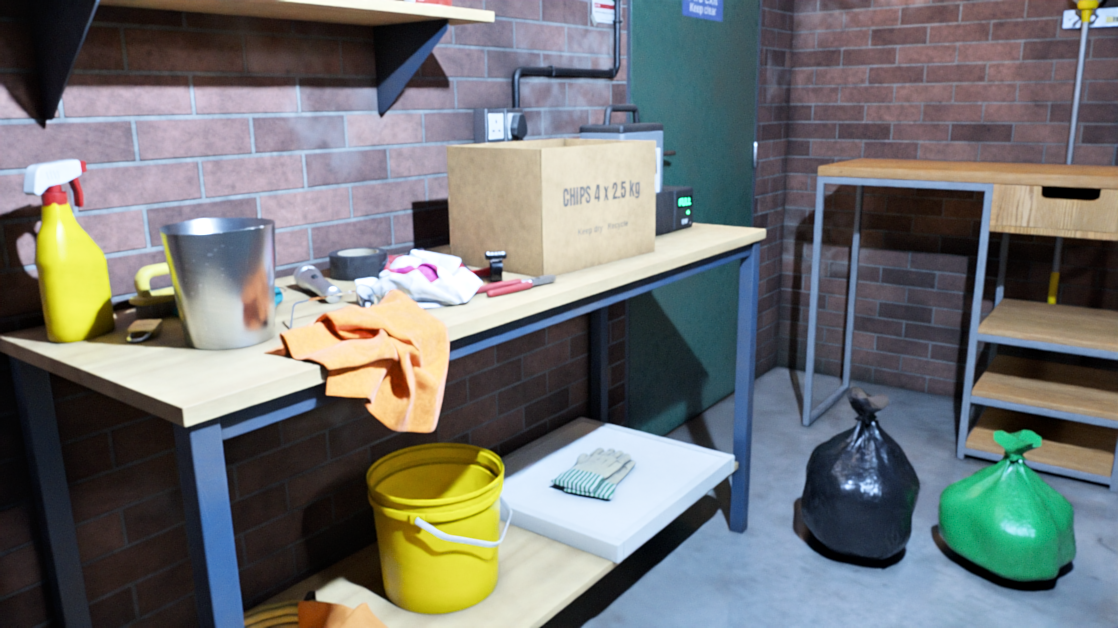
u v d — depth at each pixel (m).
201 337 1.168
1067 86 3.007
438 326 1.270
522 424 2.388
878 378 3.639
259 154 1.602
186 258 1.121
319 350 1.159
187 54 1.462
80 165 1.233
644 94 2.680
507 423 2.332
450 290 1.414
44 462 1.309
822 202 2.983
